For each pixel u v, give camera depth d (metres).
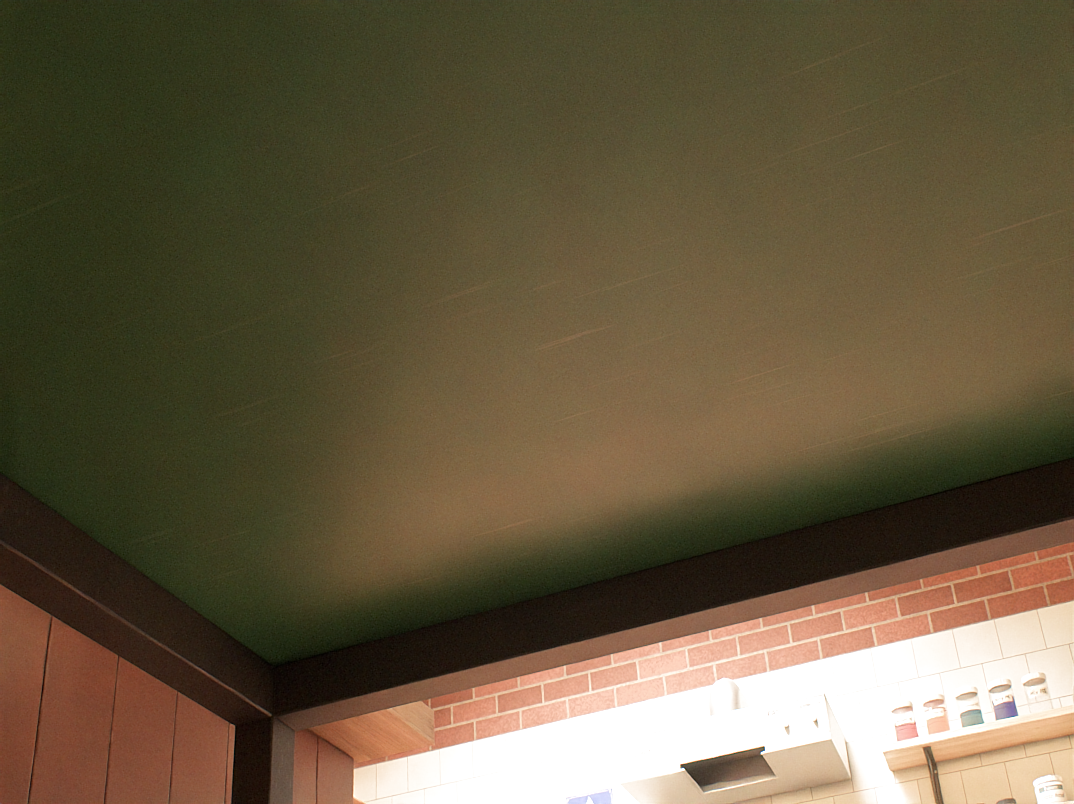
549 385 0.804
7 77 0.572
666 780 4.239
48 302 0.701
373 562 0.983
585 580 1.037
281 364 0.764
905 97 0.624
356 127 0.613
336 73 0.585
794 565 0.980
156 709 1.272
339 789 1.602
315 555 0.966
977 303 0.768
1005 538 0.932
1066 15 0.590
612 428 0.851
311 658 1.117
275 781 1.091
